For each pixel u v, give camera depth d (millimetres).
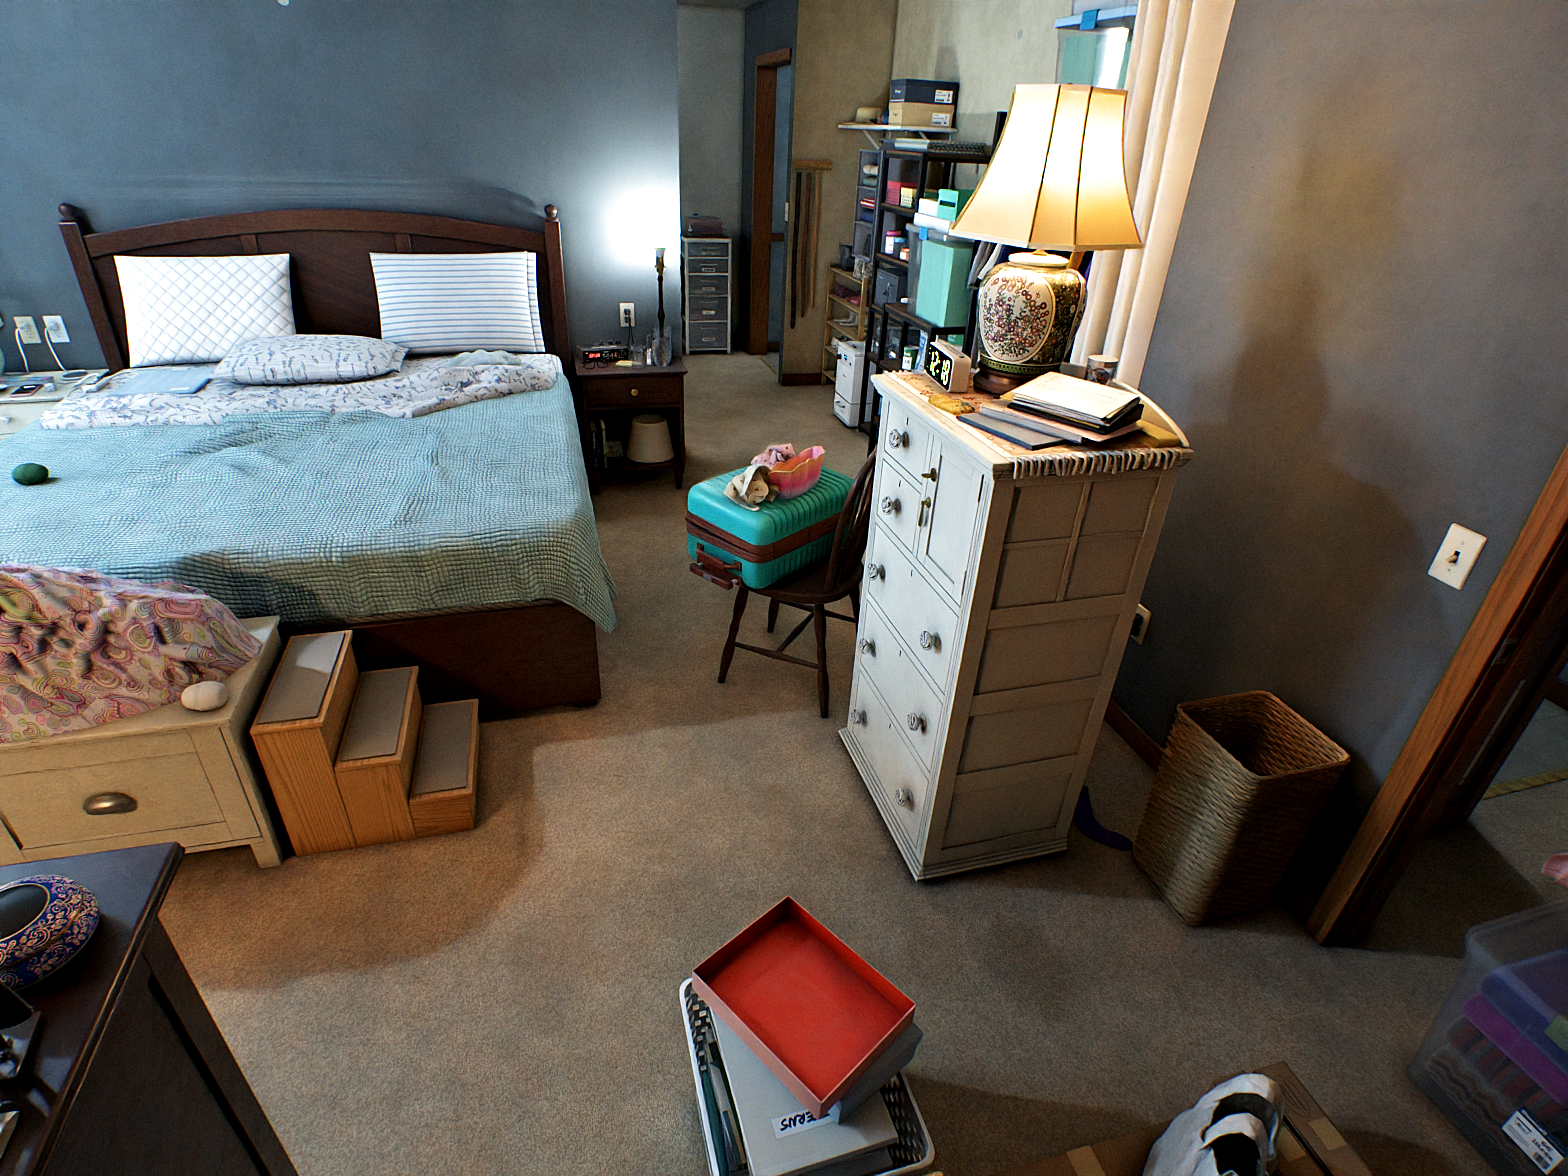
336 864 2012
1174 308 2183
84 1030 614
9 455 2563
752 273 6387
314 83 3278
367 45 3263
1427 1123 1554
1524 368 1394
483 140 3536
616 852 2087
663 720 2558
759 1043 1215
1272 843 1840
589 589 2366
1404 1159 1495
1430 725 1608
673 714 2586
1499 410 1441
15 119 3073
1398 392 1618
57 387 3309
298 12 3152
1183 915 1955
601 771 2346
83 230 3274
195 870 1974
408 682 2218
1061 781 2019
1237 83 1906
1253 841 1810
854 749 2419
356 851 2051
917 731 1972
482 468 2605
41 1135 548
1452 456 1529
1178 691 2316
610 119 3625
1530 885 2089
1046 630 1746
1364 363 1681
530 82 3476
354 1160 1435
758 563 2377
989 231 1628
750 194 6249
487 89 3447
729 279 6411
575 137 3624
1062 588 1692
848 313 5746
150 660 1728
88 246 3283
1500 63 1373
